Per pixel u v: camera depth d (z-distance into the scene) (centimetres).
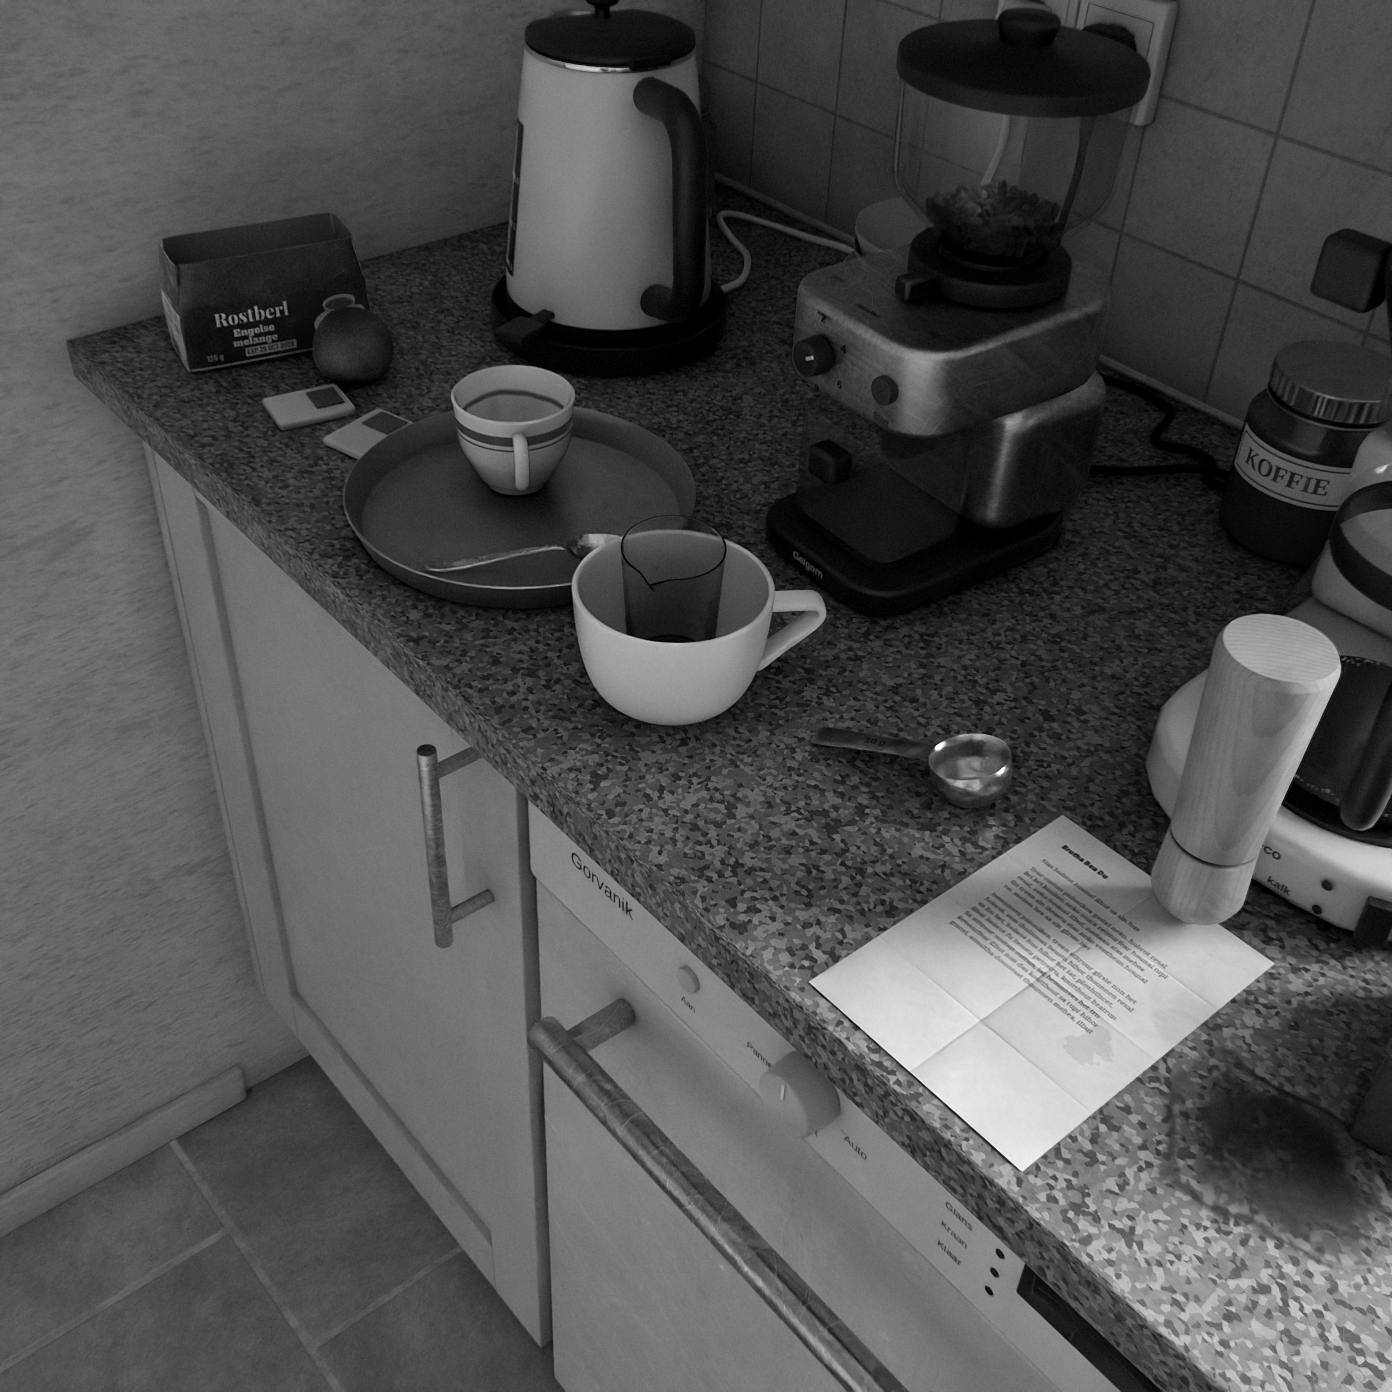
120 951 150.2
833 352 86.2
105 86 108.0
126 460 123.8
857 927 72.9
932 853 76.9
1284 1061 67.7
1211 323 110.4
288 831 136.7
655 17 108.8
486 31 125.1
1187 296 111.1
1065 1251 60.3
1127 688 87.7
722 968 73.2
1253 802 66.3
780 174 138.6
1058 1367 71.8
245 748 135.0
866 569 92.1
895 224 114.9
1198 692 81.2
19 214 108.6
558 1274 125.4
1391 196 96.9
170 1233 159.1
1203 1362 56.9
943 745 80.4
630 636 77.3
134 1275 155.4
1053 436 91.1
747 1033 83.0
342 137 121.7
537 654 88.1
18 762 131.6
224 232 112.8
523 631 89.7
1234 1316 58.3
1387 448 80.6
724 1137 91.1
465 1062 123.5
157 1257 157.0
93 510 124.1
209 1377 147.6
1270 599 95.1
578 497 100.7
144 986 154.6
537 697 85.1
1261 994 70.6
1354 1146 64.4
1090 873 76.1
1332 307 102.8
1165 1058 67.6
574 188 107.6
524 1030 108.2
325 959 143.4
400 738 107.2
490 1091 119.0
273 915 148.6
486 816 98.7
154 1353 149.2
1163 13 102.6
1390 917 70.7
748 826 77.9
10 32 102.3
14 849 135.9
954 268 86.0
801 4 128.9
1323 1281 59.6
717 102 141.4
